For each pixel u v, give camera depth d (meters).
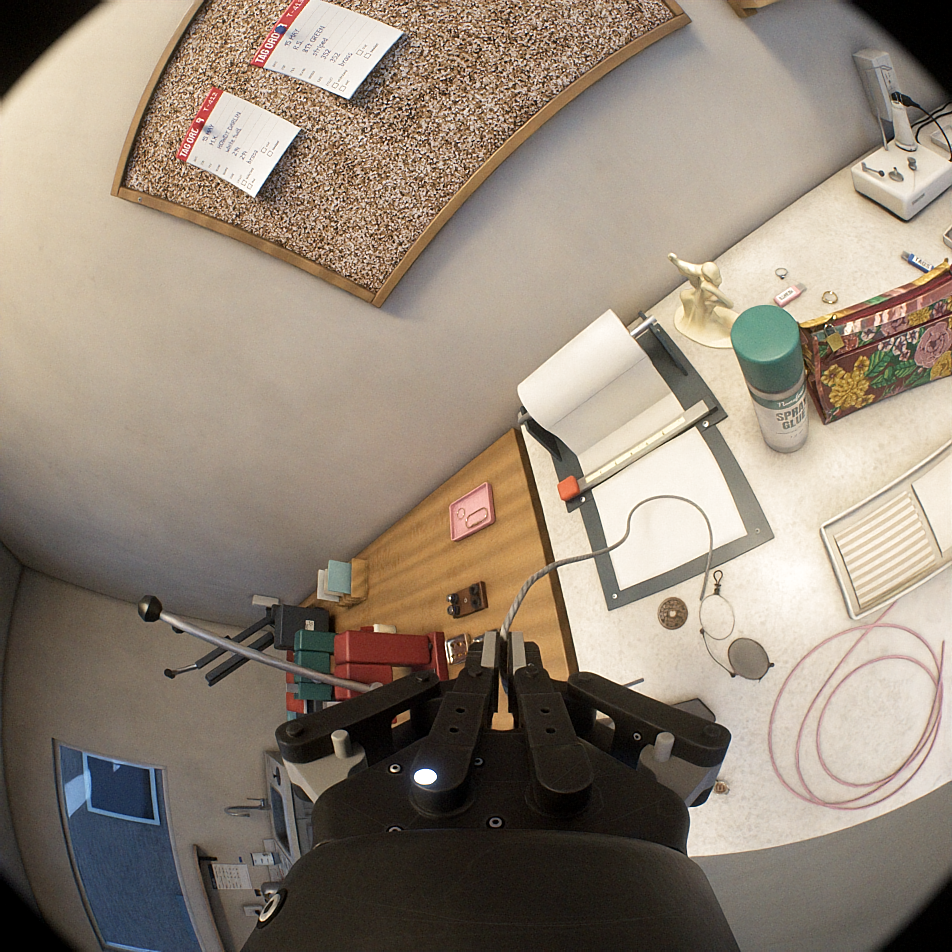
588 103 0.231
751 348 0.196
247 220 0.290
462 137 0.262
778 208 0.307
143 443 0.552
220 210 0.267
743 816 0.195
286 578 1.256
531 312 0.486
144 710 1.236
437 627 0.699
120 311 0.321
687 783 0.058
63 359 0.327
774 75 0.125
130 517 0.763
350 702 0.094
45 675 0.825
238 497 0.770
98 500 0.666
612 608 0.410
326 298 0.419
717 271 0.278
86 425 0.460
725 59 0.135
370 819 0.050
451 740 0.073
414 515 0.895
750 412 0.336
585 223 0.369
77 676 1.002
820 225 0.256
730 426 0.354
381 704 0.094
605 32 0.143
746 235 0.359
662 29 0.121
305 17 0.102
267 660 0.426
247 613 1.679
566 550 0.496
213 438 0.592
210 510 0.799
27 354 0.272
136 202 0.203
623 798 0.054
